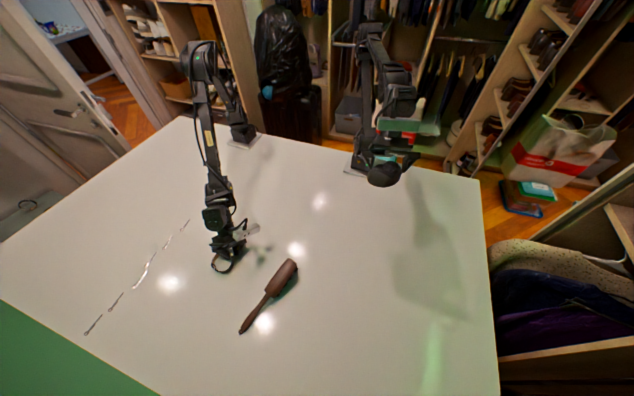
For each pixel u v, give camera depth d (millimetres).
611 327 620
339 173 1061
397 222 881
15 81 1134
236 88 1984
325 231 862
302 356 614
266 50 1612
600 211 675
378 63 683
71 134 1395
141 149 1212
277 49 1591
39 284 757
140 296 725
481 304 686
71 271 784
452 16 1682
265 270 770
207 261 796
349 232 857
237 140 1204
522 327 806
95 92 3638
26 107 1331
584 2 1009
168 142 1247
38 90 1159
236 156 1157
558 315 687
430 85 2056
